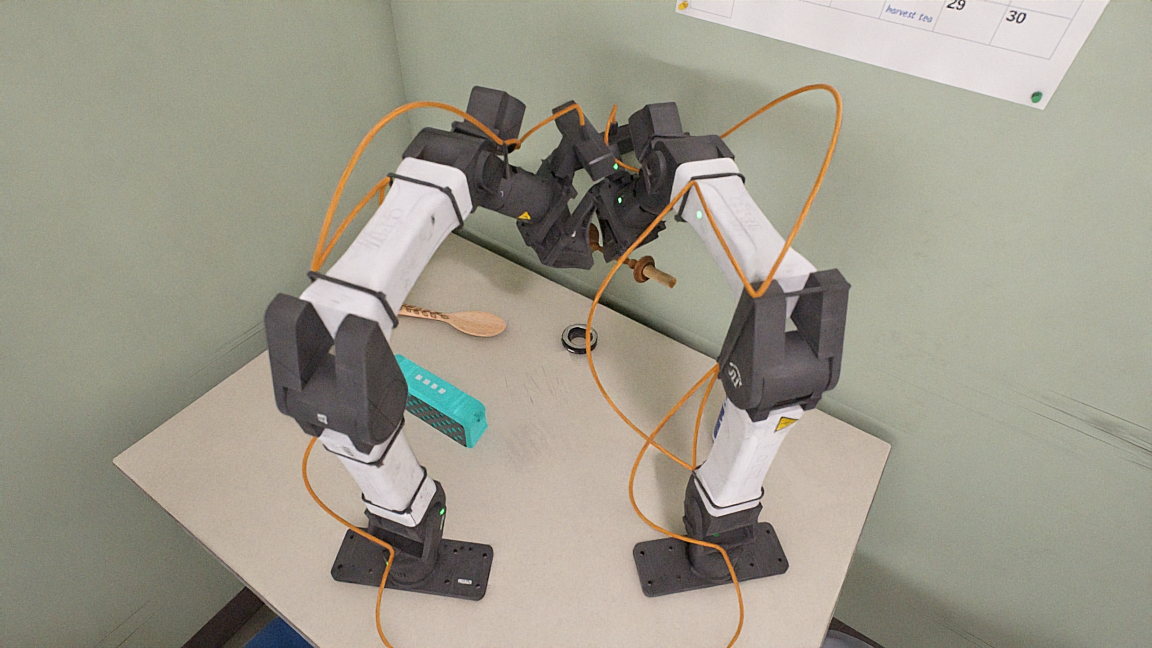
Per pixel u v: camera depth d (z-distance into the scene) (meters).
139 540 1.107
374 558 0.811
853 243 0.855
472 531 0.854
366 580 0.791
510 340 1.107
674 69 0.854
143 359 0.968
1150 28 0.569
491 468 0.924
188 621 1.300
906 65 0.694
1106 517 0.883
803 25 0.729
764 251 0.559
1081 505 0.894
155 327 0.963
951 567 1.112
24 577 0.954
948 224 0.770
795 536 0.868
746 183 0.894
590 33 0.894
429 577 0.791
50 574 0.989
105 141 0.798
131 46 0.778
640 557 0.827
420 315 1.127
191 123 0.879
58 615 1.032
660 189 0.699
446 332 1.114
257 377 1.026
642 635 0.769
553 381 1.045
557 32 0.923
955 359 0.871
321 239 0.491
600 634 0.767
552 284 1.215
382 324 0.510
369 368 0.483
